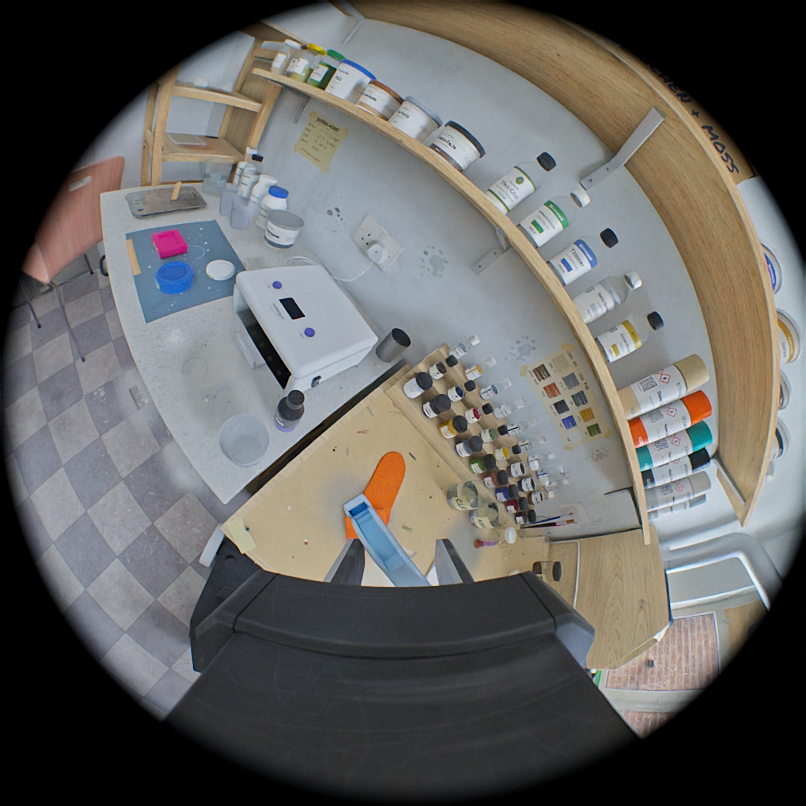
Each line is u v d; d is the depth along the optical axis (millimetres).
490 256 388
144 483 510
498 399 573
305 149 370
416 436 523
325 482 341
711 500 312
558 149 203
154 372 207
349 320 393
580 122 146
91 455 349
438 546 101
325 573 267
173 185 262
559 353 431
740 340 127
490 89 164
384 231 450
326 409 401
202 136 279
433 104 222
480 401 525
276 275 318
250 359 307
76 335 345
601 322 350
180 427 218
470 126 236
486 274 420
